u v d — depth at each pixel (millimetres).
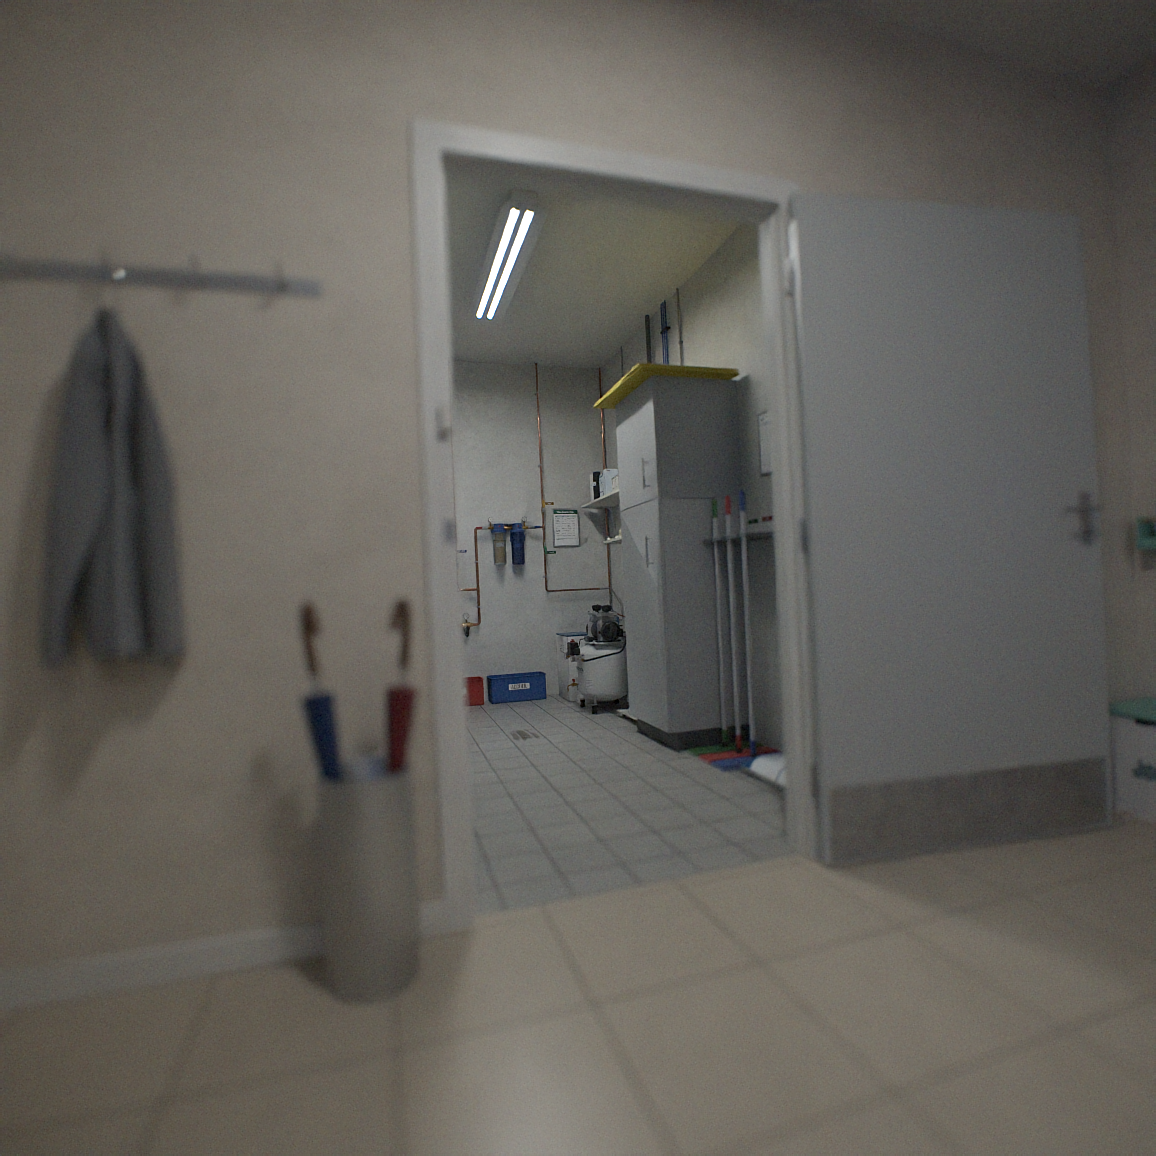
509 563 5114
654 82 1806
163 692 1426
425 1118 1014
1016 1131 926
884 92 2049
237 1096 1071
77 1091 1085
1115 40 2134
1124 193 2320
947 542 1918
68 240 1383
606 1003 1288
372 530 1564
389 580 1573
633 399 3476
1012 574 1952
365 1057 1161
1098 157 2345
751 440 3264
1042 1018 1166
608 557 5318
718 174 1848
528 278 3739
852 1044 1134
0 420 1342
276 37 1514
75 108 1389
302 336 1523
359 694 1548
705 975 1367
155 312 1432
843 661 1862
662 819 2306
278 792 1492
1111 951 1356
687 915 1623
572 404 5289
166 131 1442
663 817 2326
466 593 5011
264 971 1446
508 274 3527
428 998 1329
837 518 1864
